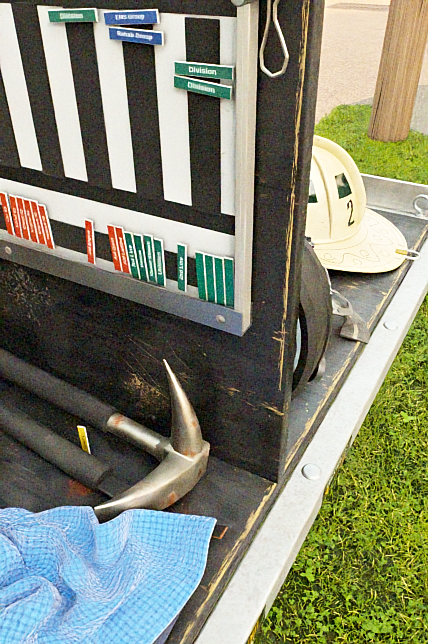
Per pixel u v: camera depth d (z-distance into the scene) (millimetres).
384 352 890
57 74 504
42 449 681
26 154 575
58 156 551
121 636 499
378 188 1281
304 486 686
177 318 603
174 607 520
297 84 413
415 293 1024
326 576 1667
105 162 526
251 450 655
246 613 563
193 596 557
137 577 526
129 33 442
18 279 711
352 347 869
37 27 486
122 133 501
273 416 607
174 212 517
